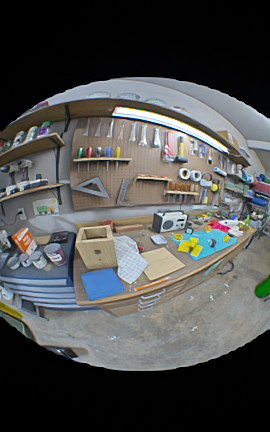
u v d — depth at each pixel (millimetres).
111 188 684
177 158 686
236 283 1018
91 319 618
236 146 593
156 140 563
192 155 747
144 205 901
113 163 594
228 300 776
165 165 727
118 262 469
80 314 646
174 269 451
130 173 674
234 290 906
